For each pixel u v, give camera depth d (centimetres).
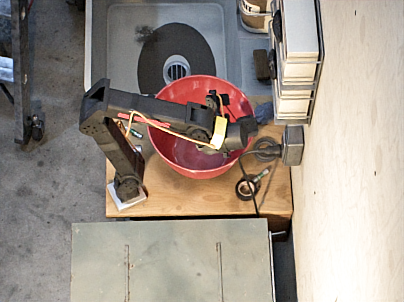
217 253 263.5
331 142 205.2
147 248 262.8
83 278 258.3
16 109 360.5
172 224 266.1
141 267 260.5
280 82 223.0
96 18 308.4
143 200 268.3
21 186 369.5
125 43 332.3
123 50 331.1
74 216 365.9
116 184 262.3
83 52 395.1
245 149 259.9
